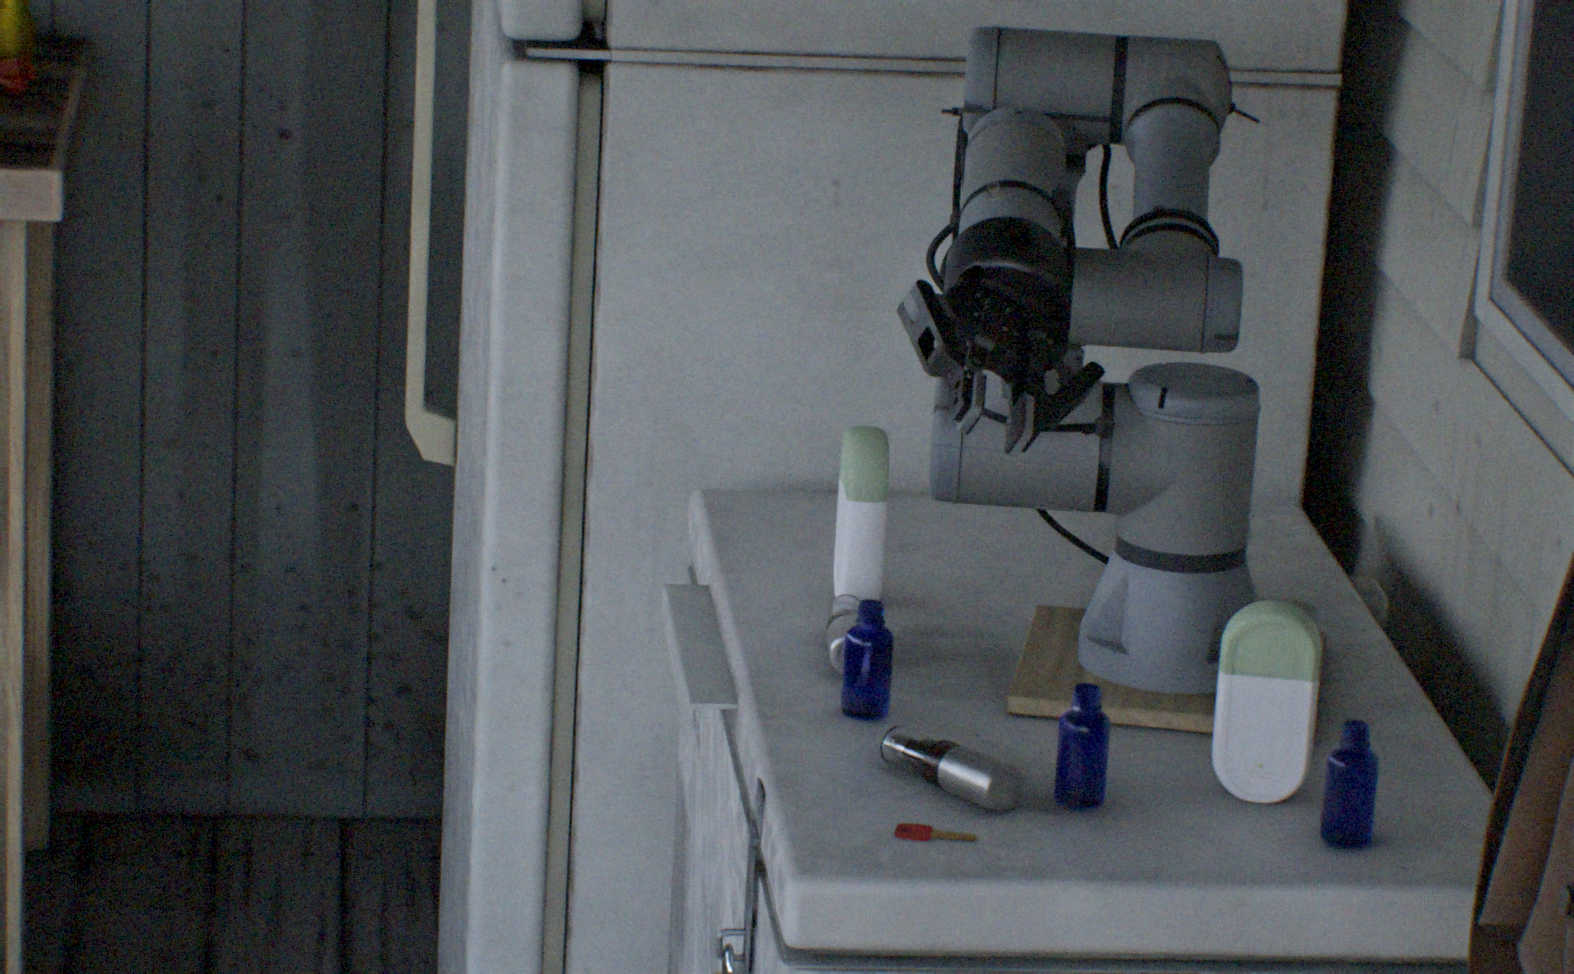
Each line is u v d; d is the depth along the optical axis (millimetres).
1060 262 2869
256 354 5076
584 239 3651
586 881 3795
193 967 4815
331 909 4985
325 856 5130
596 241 3660
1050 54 3142
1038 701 3141
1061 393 2804
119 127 4990
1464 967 2916
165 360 5069
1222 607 3176
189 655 5168
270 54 4981
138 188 5011
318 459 5117
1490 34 3402
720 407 3688
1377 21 3779
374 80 5000
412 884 5065
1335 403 3887
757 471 3706
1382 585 3708
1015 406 2800
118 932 4893
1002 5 3614
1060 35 3157
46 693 5053
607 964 3818
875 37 3613
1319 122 3664
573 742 3783
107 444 5090
